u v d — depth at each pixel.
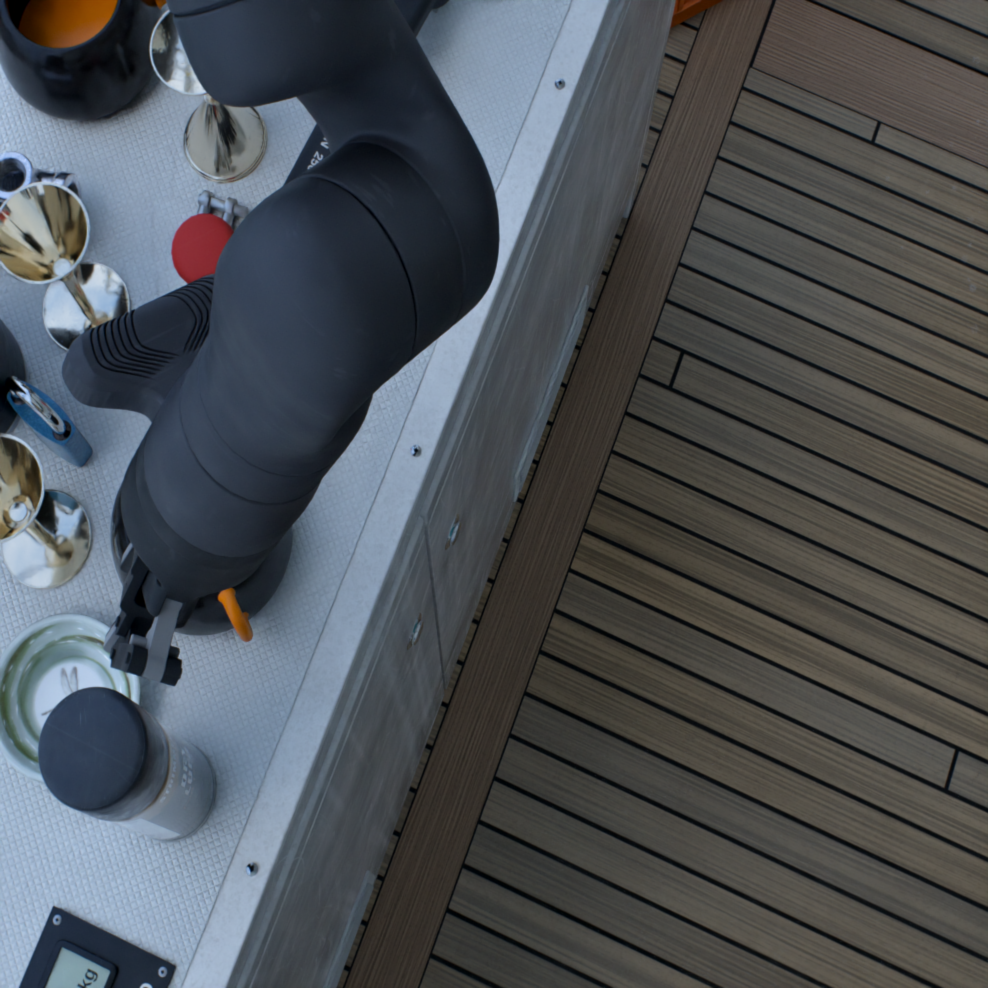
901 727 1.794
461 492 1.173
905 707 1.800
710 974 1.723
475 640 1.808
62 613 0.926
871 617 1.825
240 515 0.612
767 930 1.736
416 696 1.383
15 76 0.996
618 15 1.109
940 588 1.835
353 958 1.719
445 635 1.456
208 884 0.912
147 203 1.015
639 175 1.955
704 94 1.985
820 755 1.785
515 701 1.792
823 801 1.772
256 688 0.940
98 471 0.971
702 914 1.739
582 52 1.050
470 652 1.804
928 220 1.949
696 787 1.773
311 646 0.947
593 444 1.869
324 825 1.055
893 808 1.772
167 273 1.004
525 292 1.131
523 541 1.838
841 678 1.807
